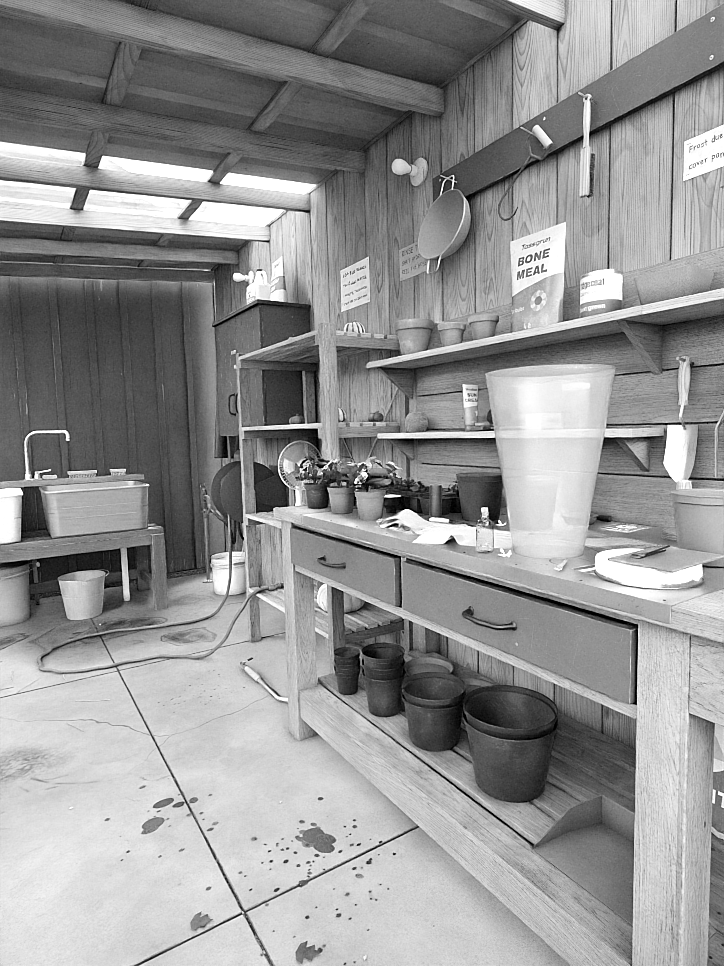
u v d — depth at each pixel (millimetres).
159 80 2095
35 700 2597
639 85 1600
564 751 1732
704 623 847
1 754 2158
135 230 3336
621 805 1480
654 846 973
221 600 4089
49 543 3541
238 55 1848
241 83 2163
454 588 1352
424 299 2488
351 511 1971
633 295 1566
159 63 1999
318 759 2071
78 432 4476
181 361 4864
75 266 4210
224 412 3819
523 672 2154
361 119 2524
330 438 2341
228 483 3635
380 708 1958
